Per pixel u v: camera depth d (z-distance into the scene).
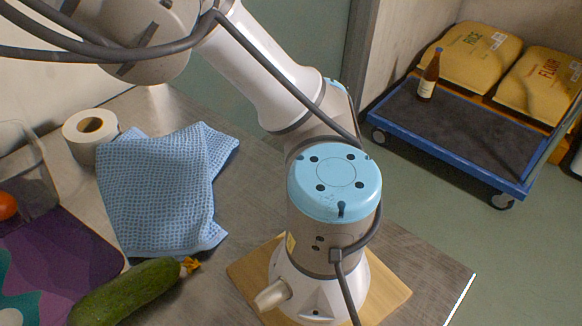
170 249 0.575
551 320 1.365
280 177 0.686
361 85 1.785
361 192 0.380
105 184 0.627
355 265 0.461
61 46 0.227
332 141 0.439
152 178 0.633
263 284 0.536
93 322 0.469
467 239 1.578
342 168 0.400
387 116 1.802
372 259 0.568
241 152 0.722
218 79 1.182
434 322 0.525
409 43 2.024
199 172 0.649
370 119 1.827
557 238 1.597
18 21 0.217
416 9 1.882
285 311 0.502
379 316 0.512
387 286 0.541
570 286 1.454
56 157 0.696
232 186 0.668
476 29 2.202
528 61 2.016
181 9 0.290
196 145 0.686
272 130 0.466
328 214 0.373
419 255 0.593
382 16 1.635
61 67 0.716
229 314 0.522
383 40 1.757
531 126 1.890
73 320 0.466
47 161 0.689
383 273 0.554
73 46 0.229
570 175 1.837
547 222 1.649
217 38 0.388
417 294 0.551
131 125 0.759
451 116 1.821
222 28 0.382
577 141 1.999
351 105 0.509
